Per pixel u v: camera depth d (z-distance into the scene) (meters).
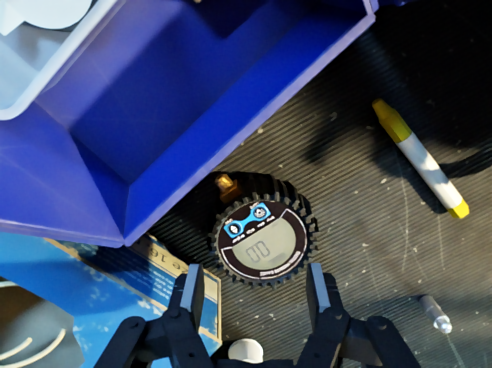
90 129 0.267
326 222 0.303
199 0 0.225
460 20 0.253
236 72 0.257
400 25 0.253
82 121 0.265
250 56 0.253
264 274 0.281
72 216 0.205
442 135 0.281
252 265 0.278
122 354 0.167
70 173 0.232
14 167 0.195
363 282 0.325
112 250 0.254
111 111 0.263
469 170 0.292
